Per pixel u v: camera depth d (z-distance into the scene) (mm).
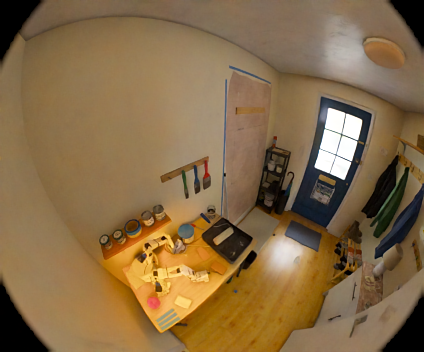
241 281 1322
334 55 504
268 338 656
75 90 303
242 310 1002
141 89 544
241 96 1124
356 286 463
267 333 713
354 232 1076
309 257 1459
